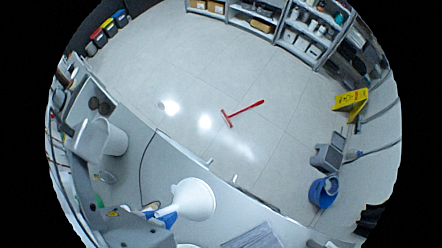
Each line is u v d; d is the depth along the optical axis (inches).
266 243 18.64
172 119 62.59
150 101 64.63
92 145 2.89
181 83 67.26
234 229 21.00
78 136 2.47
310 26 51.27
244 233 20.59
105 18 62.51
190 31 77.54
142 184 22.39
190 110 63.82
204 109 64.07
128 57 72.41
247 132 61.94
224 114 60.90
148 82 67.35
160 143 24.34
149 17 84.50
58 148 18.56
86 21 38.50
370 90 48.80
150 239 4.02
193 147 59.79
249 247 18.44
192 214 8.80
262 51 74.03
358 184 37.92
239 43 75.08
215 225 21.13
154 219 5.96
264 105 65.32
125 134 23.64
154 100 64.79
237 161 58.81
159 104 64.25
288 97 66.88
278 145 60.83
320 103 66.94
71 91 27.35
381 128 34.75
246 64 71.03
